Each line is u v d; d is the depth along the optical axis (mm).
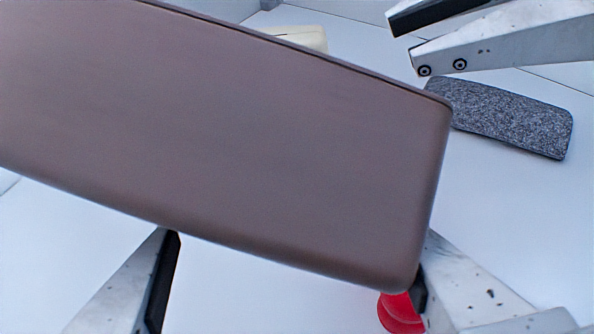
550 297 285
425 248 88
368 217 78
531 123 388
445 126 84
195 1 549
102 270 341
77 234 371
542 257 310
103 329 70
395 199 79
